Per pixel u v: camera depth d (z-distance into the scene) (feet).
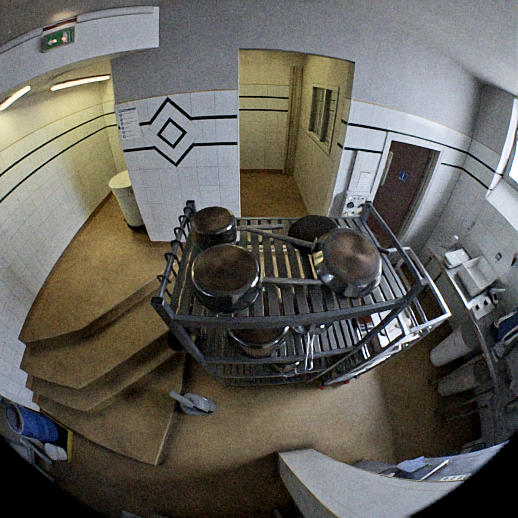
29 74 1.821
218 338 3.209
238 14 3.585
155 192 6.510
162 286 1.791
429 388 4.202
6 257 3.389
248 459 3.202
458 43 2.275
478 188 5.313
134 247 7.846
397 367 5.438
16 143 3.713
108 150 10.437
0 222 3.230
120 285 6.254
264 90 10.501
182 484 1.989
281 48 4.192
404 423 3.370
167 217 7.149
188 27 3.688
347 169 6.304
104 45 2.890
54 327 4.184
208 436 3.836
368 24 3.565
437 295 2.764
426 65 4.009
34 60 1.734
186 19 3.537
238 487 2.190
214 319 1.864
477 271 4.929
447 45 2.801
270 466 2.965
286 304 2.030
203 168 6.119
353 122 5.373
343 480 0.971
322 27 3.785
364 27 3.643
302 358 2.940
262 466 2.970
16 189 4.030
